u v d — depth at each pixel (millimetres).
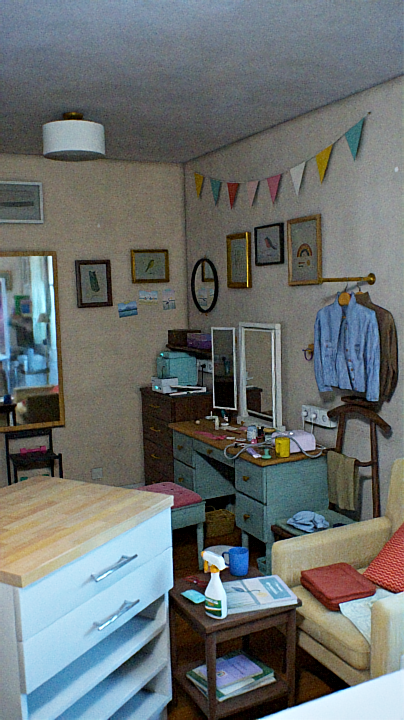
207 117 3754
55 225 4748
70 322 4862
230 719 2581
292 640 2472
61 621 1931
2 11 2222
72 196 4784
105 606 2113
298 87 3216
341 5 2257
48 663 1887
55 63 2768
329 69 2950
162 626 2461
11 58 2685
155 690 2545
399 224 3152
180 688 2797
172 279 5195
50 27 2379
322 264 3704
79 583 1998
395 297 3216
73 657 1982
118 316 5024
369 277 3341
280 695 2480
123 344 5062
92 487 2548
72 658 1979
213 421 4541
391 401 3297
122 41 2544
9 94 3183
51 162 4694
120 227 4967
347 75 3042
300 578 2748
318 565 2865
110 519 2187
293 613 2458
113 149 4546
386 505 3094
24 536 2052
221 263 4732
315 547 2848
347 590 2562
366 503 3525
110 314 4994
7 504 2367
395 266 3199
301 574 2743
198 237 5017
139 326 5107
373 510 3277
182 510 3854
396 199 3156
